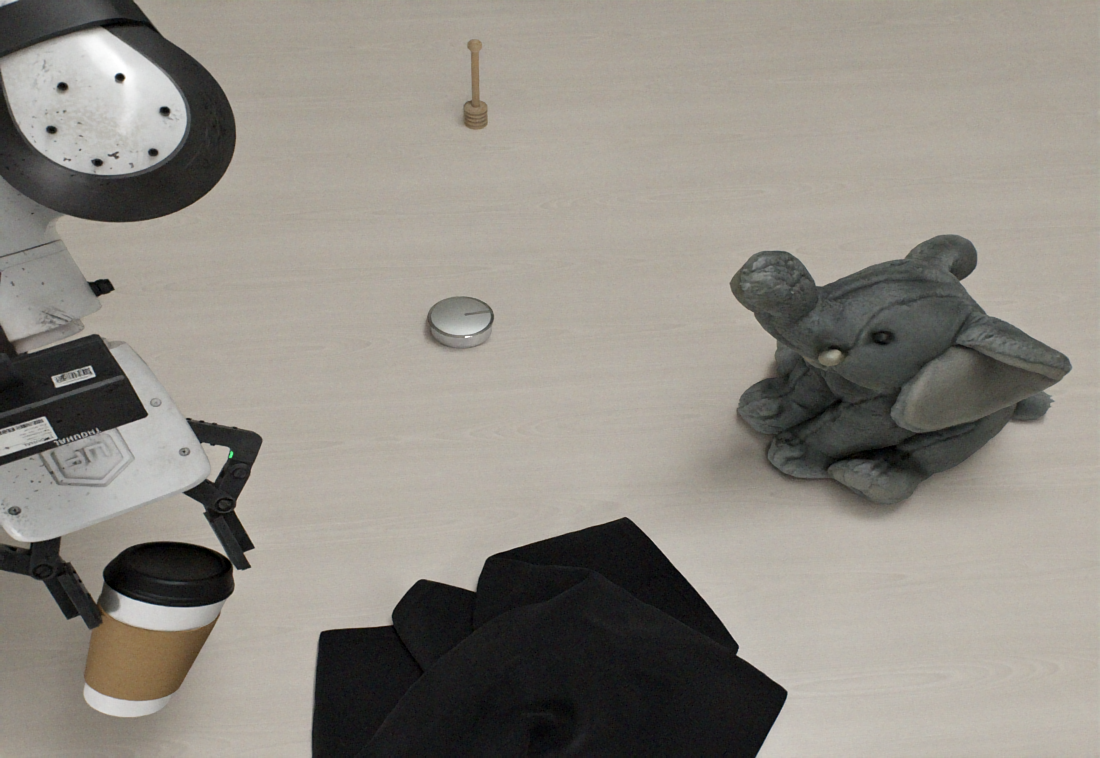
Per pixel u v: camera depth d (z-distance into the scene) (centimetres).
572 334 107.6
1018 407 102.2
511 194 117.6
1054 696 89.4
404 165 119.4
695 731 86.3
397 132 122.1
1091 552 96.5
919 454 94.9
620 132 123.4
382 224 114.6
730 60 130.6
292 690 87.3
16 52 57.3
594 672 87.3
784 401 99.4
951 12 136.3
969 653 91.0
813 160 121.9
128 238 112.3
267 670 88.1
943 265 88.6
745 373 105.7
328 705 85.8
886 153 122.8
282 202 115.8
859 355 85.2
